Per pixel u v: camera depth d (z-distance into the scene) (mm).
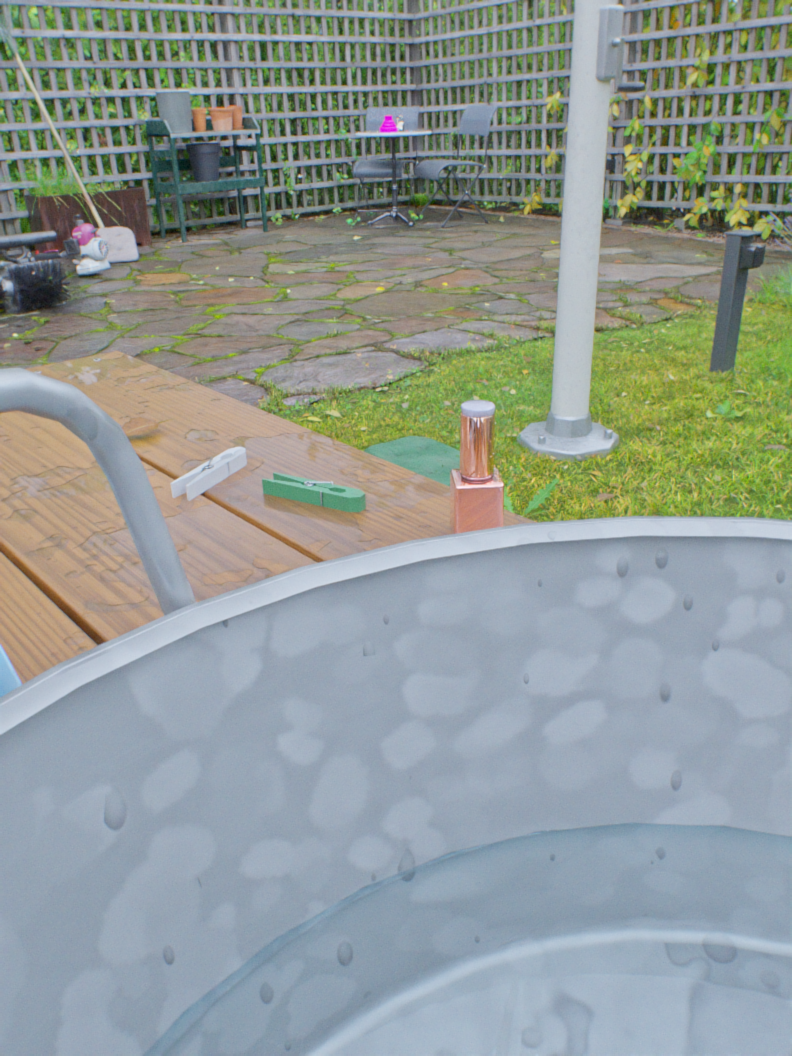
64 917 177
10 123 6494
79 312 4821
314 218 8320
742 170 6587
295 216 8139
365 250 6524
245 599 201
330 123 8220
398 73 8548
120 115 6981
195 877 201
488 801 241
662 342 3958
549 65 8059
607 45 2293
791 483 2482
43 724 174
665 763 245
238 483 596
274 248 6712
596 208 2490
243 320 4551
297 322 4483
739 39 6294
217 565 492
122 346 4126
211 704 201
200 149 7003
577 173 2449
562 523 232
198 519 547
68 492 590
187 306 4882
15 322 4641
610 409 3091
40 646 423
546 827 247
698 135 6719
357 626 219
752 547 231
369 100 8424
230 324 4477
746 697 239
